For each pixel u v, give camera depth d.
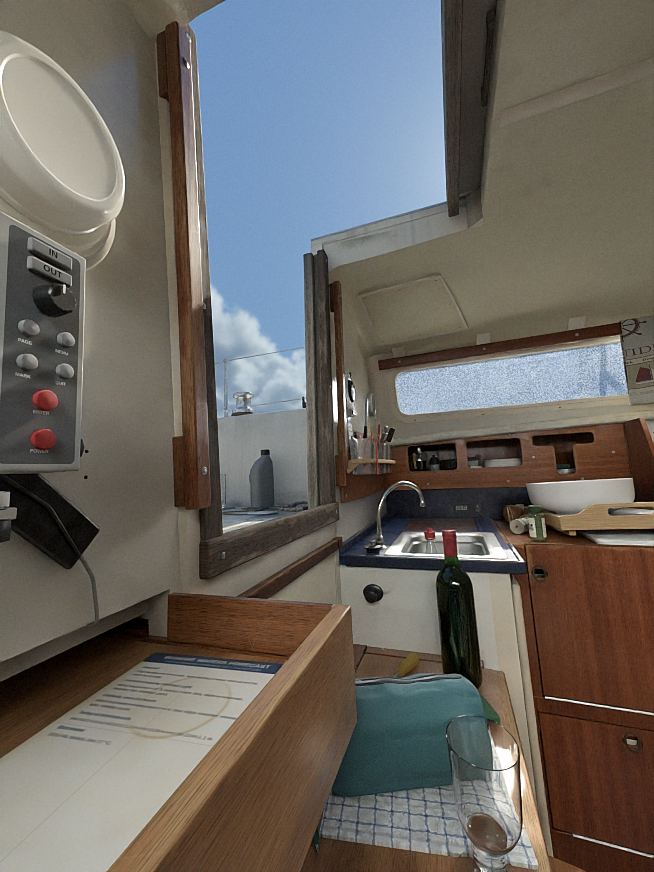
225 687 0.310
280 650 0.356
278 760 0.200
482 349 1.429
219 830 0.153
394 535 1.240
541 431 1.534
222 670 0.337
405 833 0.449
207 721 0.269
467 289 1.219
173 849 0.130
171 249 0.473
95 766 0.233
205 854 0.144
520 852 0.424
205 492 0.445
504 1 0.535
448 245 1.040
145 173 0.449
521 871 0.409
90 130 0.315
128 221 0.418
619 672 0.921
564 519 1.022
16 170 0.264
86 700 0.304
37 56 0.278
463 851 0.426
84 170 0.306
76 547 0.321
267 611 0.365
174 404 0.458
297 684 0.228
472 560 0.858
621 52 0.598
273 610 0.363
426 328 1.399
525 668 0.814
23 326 0.188
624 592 0.933
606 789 0.910
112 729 0.266
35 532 0.293
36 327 0.194
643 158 0.794
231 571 0.529
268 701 0.206
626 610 0.928
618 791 0.902
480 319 1.347
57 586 0.312
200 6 0.492
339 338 1.093
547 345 1.356
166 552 0.427
